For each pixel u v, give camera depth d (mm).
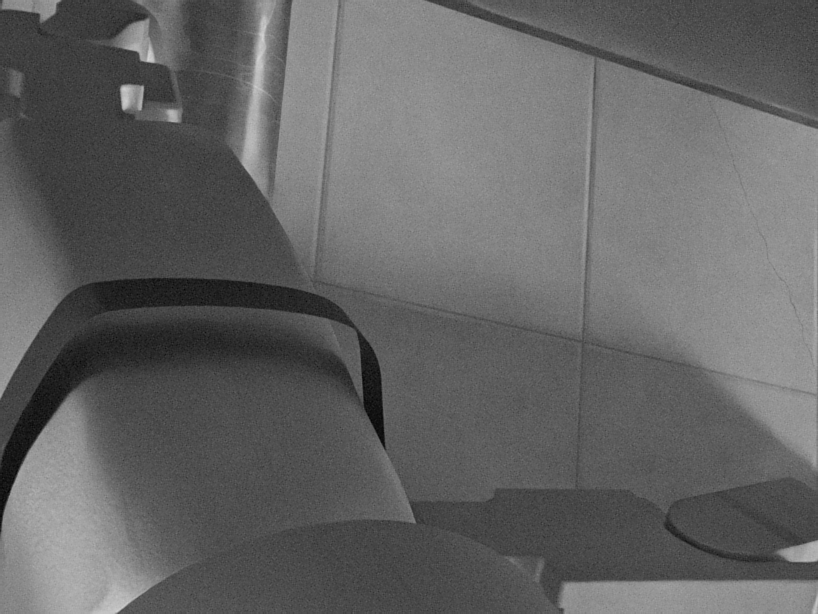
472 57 1155
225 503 153
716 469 1168
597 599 182
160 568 149
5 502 163
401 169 1112
